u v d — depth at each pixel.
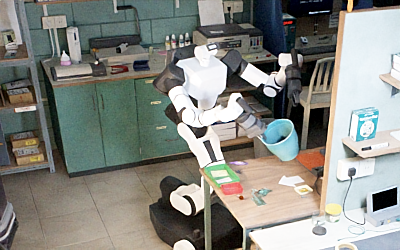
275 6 4.852
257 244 2.762
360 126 2.671
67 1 4.342
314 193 3.140
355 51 2.531
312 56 5.037
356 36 2.494
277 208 3.009
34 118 4.957
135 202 4.482
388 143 2.672
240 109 3.013
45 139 4.655
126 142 4.730
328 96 5.138
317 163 3.398
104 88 4.430
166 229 3.909
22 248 3.972
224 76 3.378
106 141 4.659
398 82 2.561
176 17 4.977
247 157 5.127
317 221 2.889
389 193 2.916
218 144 3.622
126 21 4.836
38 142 4.870
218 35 4.731
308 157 3.457
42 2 4.281
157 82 3.245
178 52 3.379
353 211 3.002
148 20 4.899
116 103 4.528
